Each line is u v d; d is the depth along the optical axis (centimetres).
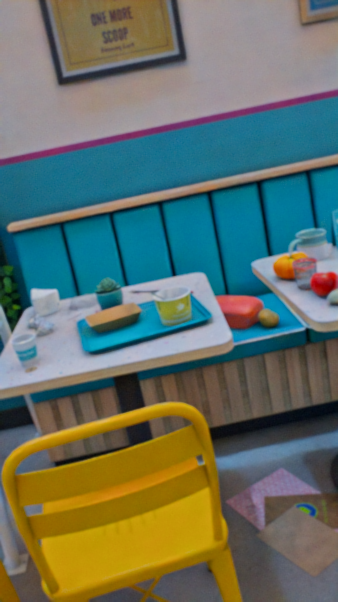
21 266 237.8
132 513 104.2
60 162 234.2
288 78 231.4
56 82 224.3
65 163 234.5
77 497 138.8
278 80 231.3
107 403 212.4
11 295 245.5
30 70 222.1
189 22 221.6
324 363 216.2
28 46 219.4
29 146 231.2
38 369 140.3
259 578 159.7
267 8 222.4
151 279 241.5
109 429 94.7
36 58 221.0
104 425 94.5
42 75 223.1
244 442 222.7
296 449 212.0
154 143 235.0
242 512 185.8
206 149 237.6
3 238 242.2
